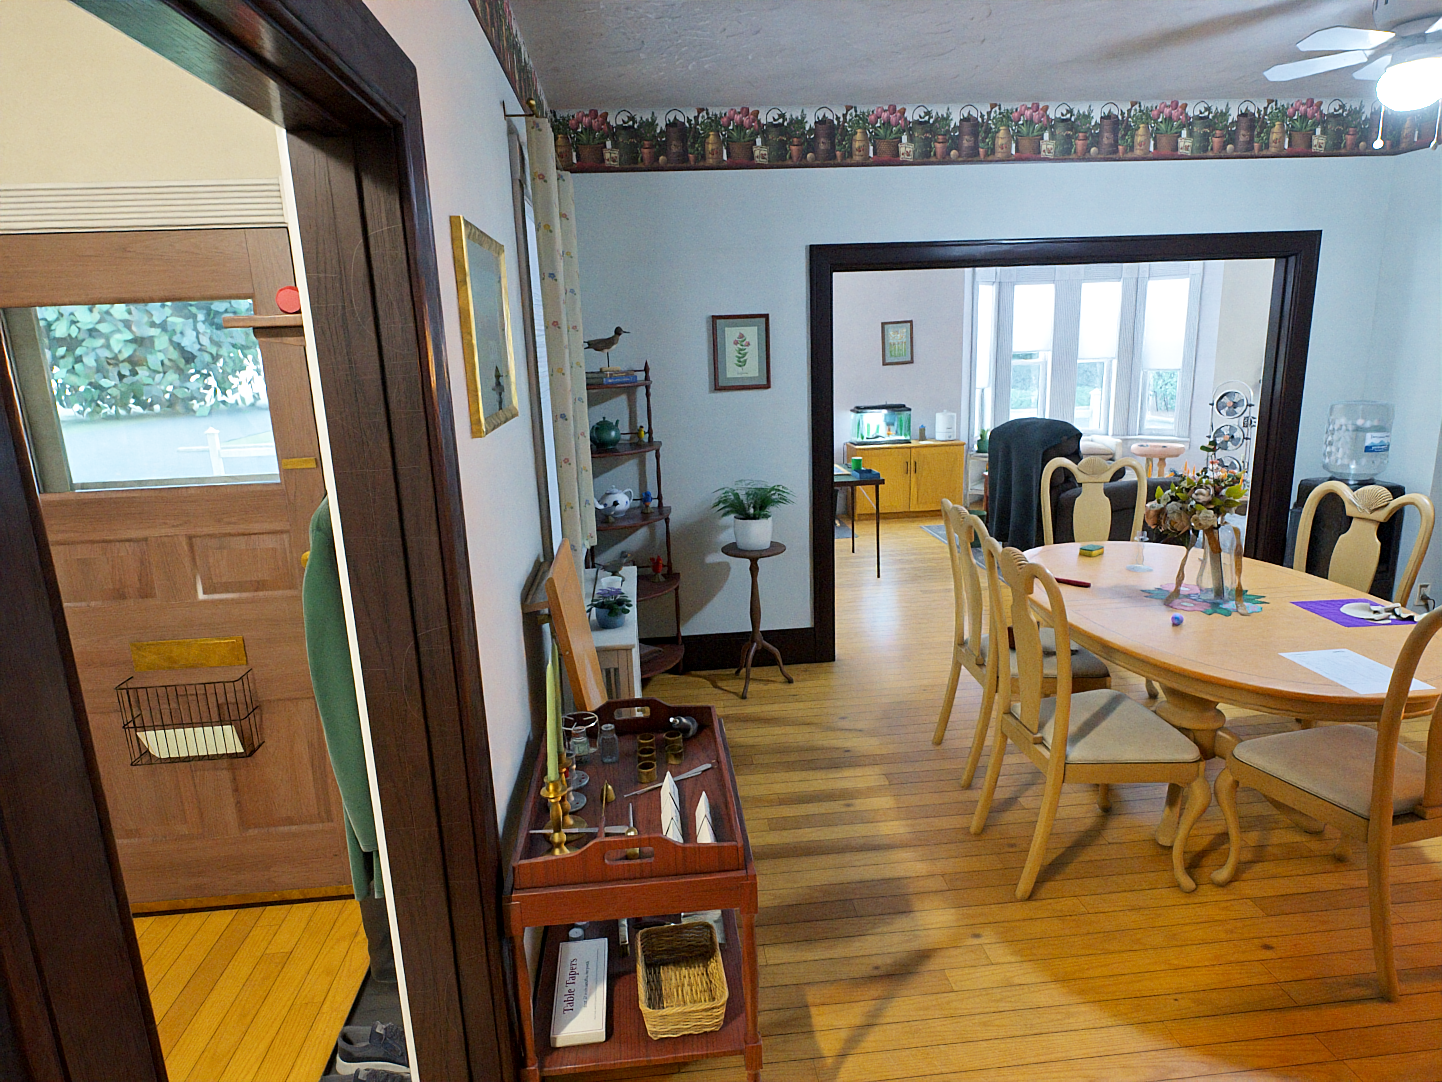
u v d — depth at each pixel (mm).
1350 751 2493
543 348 3247
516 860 1632
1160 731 2653
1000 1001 2249
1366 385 4552
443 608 1424
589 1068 1734
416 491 1377
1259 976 2301
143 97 2219
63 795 464
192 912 2731
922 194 4137
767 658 4583
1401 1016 2153
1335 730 2618
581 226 4027
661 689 4341
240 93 1064
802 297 4194
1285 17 3059
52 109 2206
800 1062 2084
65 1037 455
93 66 2193
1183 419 8663
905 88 3775
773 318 4204
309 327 1312
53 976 448
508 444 2169
